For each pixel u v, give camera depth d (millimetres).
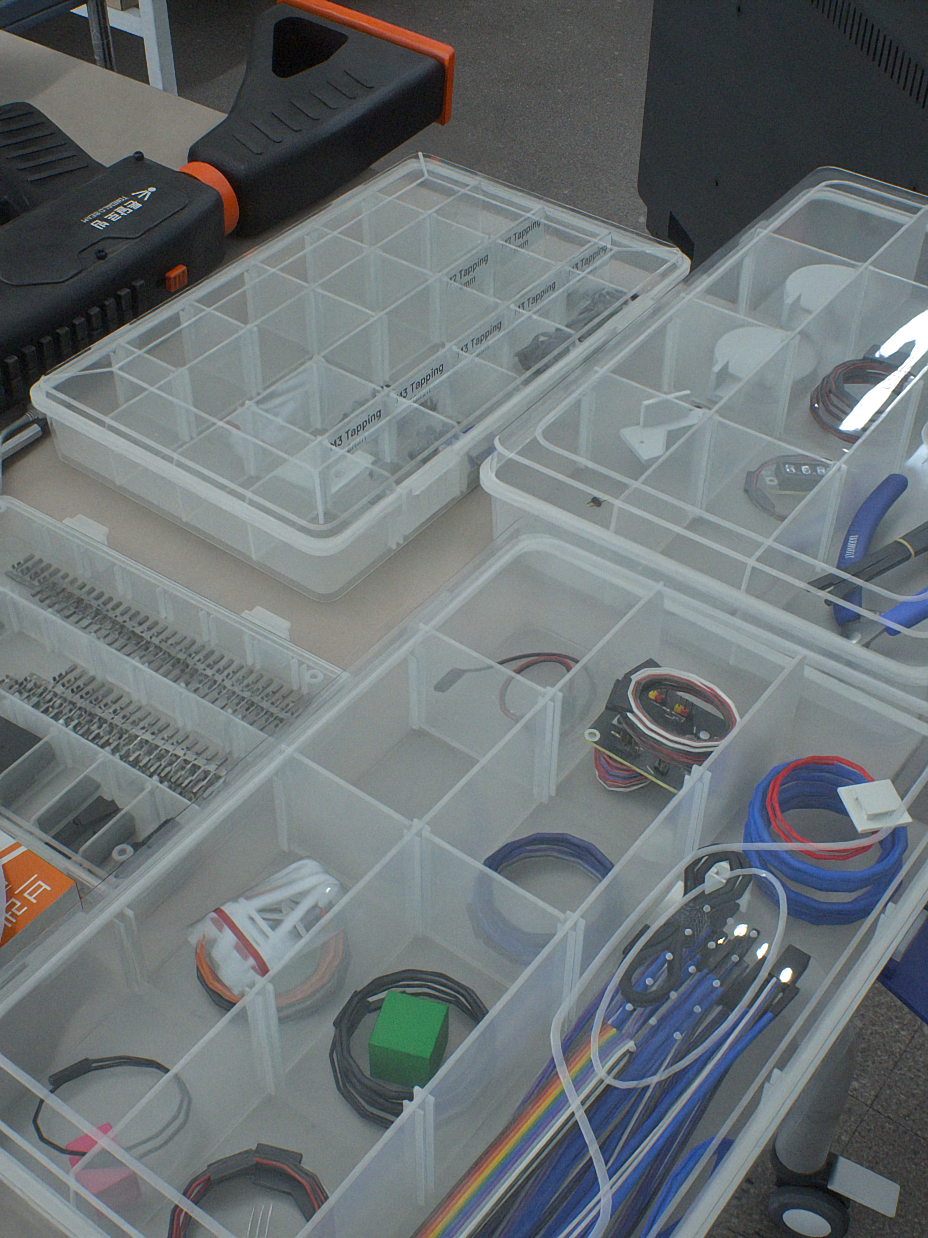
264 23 964
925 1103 1289
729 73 1712
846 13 1442
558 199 2368
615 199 2369
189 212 803
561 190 2388
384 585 669
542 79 2665
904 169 1390
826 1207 1164
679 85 1855
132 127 972
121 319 778
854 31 1433
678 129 1881
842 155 1496
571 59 2723
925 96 1338
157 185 815
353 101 900
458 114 2569
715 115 1768
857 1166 1174
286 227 885
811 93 1535
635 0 2909
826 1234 1183
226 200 838
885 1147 1260
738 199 1747
